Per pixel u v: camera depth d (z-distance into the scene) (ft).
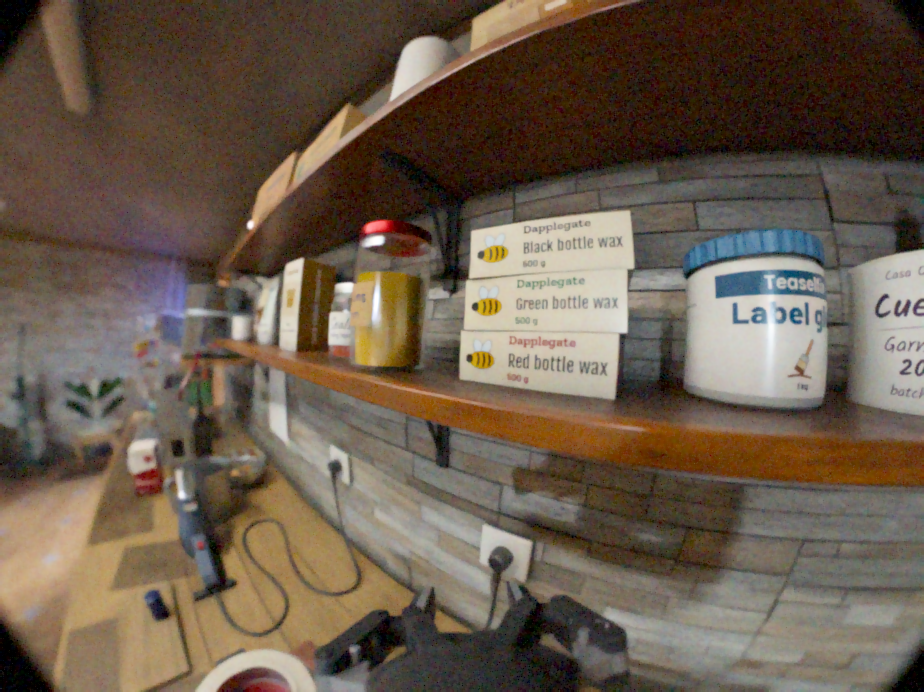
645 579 0.778
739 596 0.555
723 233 0.709
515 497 1.140
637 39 0.384
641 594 0.772
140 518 1.281
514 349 0.657
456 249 1.357
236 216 4.775
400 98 0.684
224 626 0.813
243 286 4.278
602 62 0.476
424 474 1.442
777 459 0.225
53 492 2.298
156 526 1.294
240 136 2.489
